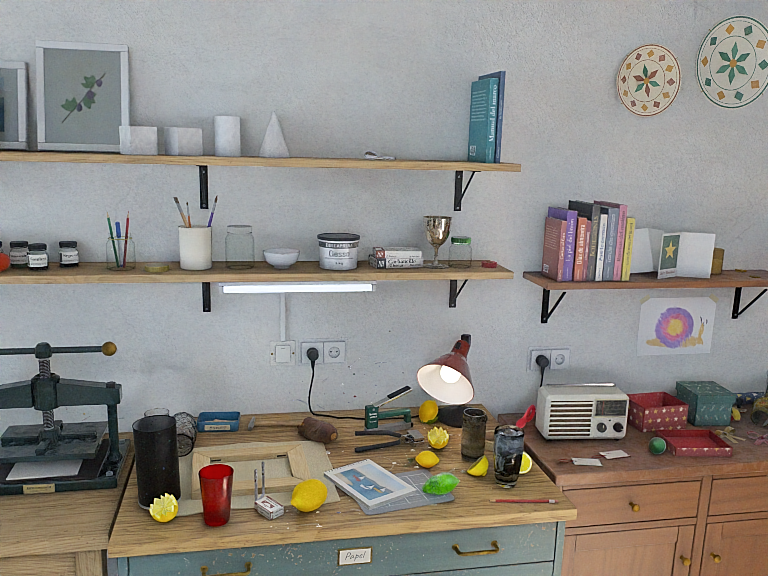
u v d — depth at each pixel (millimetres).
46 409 1877
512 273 2131
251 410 2293
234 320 2220
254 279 1984
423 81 2178
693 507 2148
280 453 1968
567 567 2105
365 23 2109
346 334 2301
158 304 2164
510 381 2452
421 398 2400
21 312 2092
